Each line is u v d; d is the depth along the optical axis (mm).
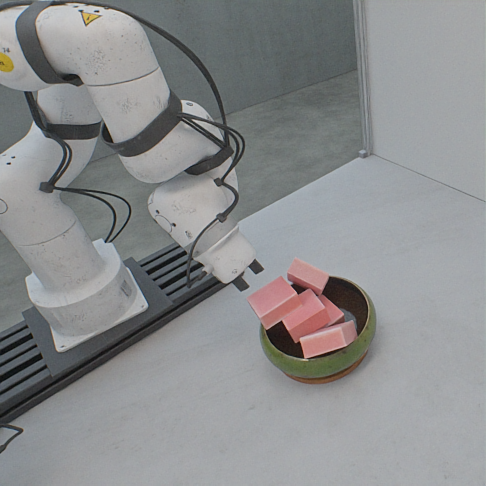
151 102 468
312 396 601
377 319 710
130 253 1981
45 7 422
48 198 549
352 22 3884
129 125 467
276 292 634
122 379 632
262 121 3177
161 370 643
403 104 1016
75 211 2277
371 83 1058
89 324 630
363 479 512
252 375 631
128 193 2409
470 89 866
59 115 585
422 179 1068
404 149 1088
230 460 534
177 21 2788
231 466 529
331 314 663
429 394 599
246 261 597
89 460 539
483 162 931
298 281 661
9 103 2322
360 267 814
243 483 512
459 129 934
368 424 566
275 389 612
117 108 455
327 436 555
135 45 439
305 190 1042
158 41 2751
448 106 926
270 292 638
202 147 543
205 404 596
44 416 589
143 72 452
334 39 3807
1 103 2297
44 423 581
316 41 3670
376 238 884
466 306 727
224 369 641
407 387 608
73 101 577
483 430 556
